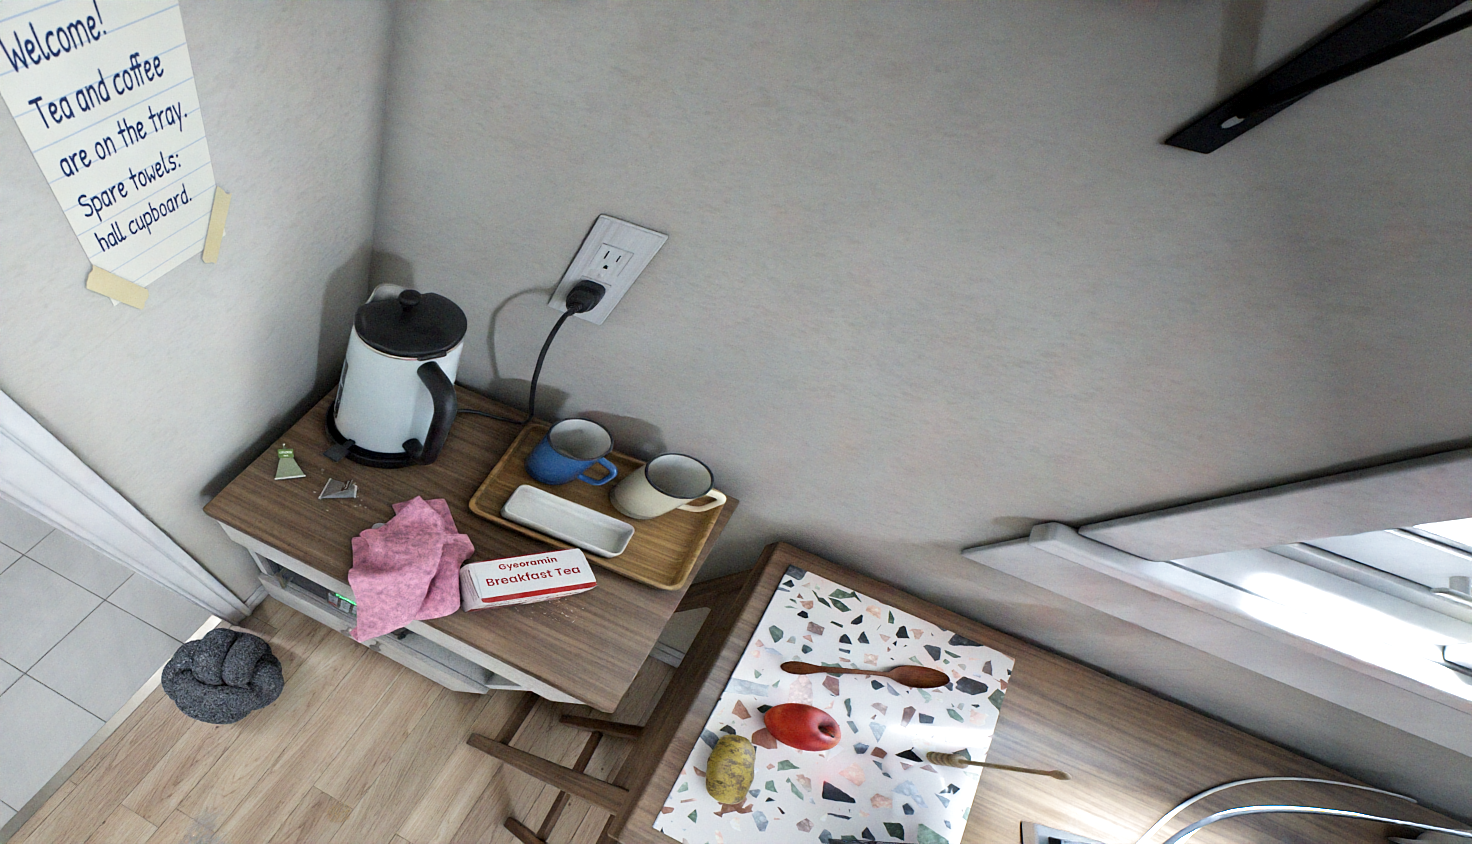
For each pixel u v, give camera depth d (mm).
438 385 467
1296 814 564
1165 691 624
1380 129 245
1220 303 319
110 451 469
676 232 430
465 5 365
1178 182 286
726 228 410
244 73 323
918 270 376
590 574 530
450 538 606
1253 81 249
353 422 599
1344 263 284
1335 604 463
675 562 611
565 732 1280
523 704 1141
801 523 666
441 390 466
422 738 1269
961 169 321
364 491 651
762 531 717
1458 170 244
